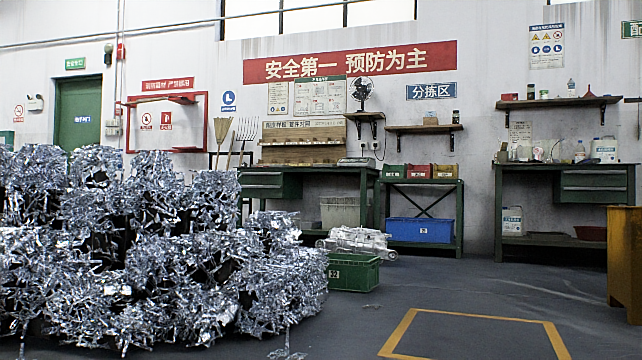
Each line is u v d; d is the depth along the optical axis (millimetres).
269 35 5500
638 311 1961
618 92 4126
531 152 4197
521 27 4420
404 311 2124
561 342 1701
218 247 1769
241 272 1695
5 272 1687
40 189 1921
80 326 1546
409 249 4700
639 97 4016
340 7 5209
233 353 1513
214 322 1579
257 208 5302
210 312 1603
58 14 6472
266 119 5306
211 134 5549
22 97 6650
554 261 4016
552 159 3968
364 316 2019
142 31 5960
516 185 4382
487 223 4457
